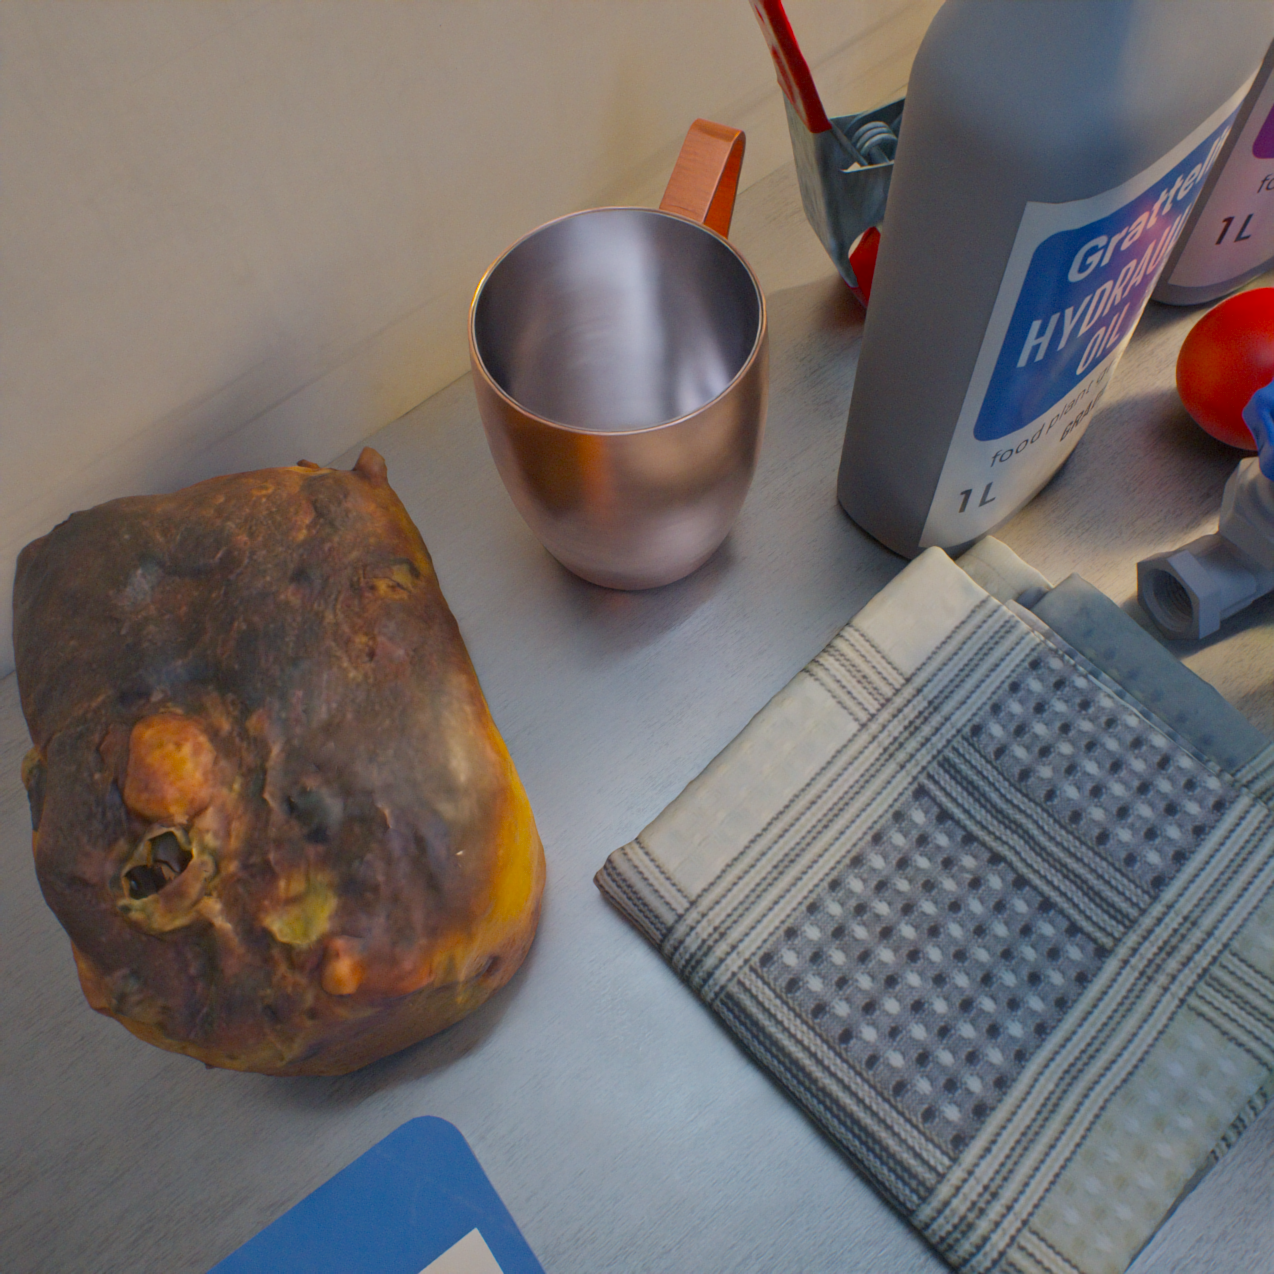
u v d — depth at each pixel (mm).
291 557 307
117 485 377
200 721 282
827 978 320
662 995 341
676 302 379
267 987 271
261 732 279
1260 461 321
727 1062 331
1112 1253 291
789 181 493
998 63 249
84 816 275
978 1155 300
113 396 352
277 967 270
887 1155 301
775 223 482
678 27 405
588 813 367
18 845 369
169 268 335
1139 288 327
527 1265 307
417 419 441
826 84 485
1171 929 329
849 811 340
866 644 361
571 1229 313
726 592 402
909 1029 313
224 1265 309
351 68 330
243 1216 318
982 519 383
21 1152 327
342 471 339
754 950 322
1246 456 421
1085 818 344
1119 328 340
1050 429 360
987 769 350
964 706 357
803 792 341
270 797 274
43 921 357
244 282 356
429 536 417
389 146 357
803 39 455
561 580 407
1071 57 241
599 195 438
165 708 284
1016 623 363
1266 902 328
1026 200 261
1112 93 243
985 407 324
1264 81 365
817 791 341
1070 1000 320
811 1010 316
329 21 316
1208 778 341
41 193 295
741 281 344
